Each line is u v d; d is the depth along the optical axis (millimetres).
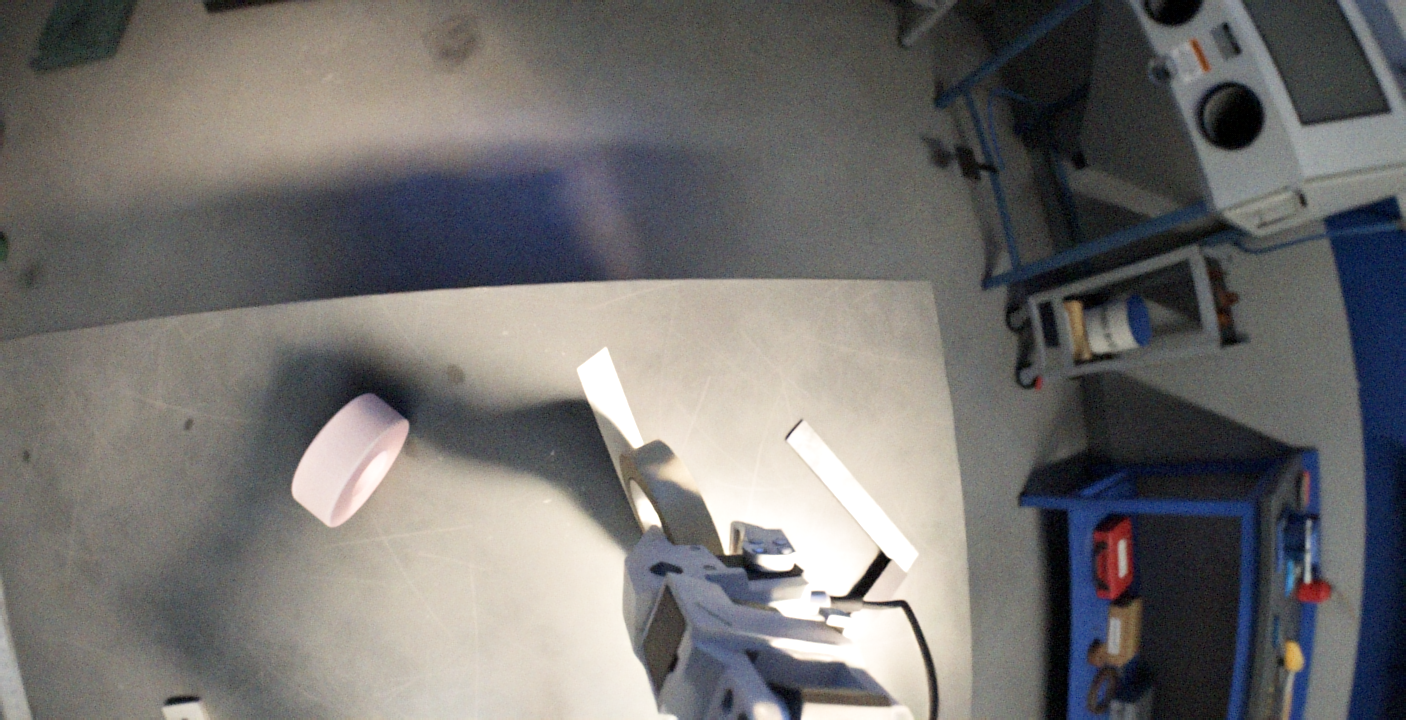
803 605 176
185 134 824
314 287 941
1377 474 790
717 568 178
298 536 230
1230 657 1183
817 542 350
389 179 1033
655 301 332
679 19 1397
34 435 158
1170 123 977
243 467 222
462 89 1124
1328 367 946
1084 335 1508
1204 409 1372
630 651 292
